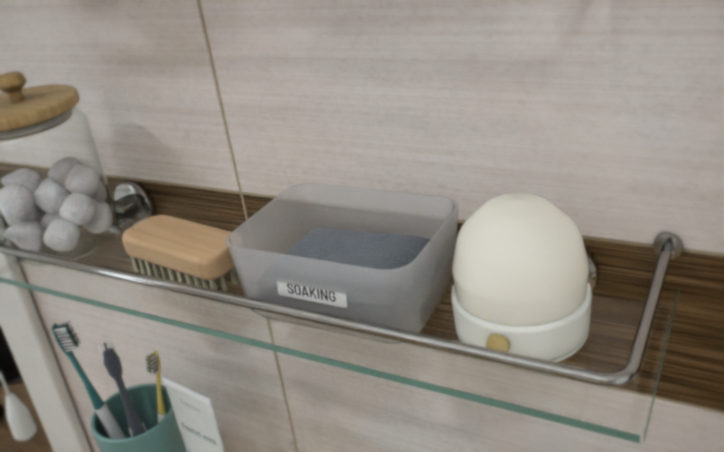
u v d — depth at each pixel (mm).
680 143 373
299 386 615
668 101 367
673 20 349
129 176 597
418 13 410
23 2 563
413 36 418
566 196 417
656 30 354
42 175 656
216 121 522
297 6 446
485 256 340
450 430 551
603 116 386
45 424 854
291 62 467
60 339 587
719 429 439
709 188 377
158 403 644
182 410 570
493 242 339
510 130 415
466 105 422
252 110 501
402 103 442
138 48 526
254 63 482
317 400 612
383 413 579
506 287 337
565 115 396
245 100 500
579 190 412
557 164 411
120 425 654
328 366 585
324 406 611
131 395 653
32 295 761
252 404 659
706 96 357
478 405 525
